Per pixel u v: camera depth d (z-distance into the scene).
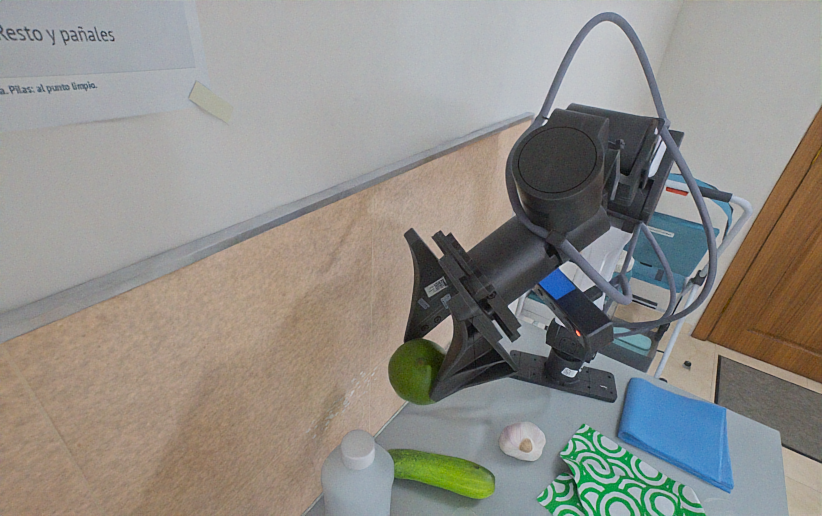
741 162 1.954
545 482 0.627
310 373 0.462
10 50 0.195
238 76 0.288
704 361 2.230
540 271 0.337
